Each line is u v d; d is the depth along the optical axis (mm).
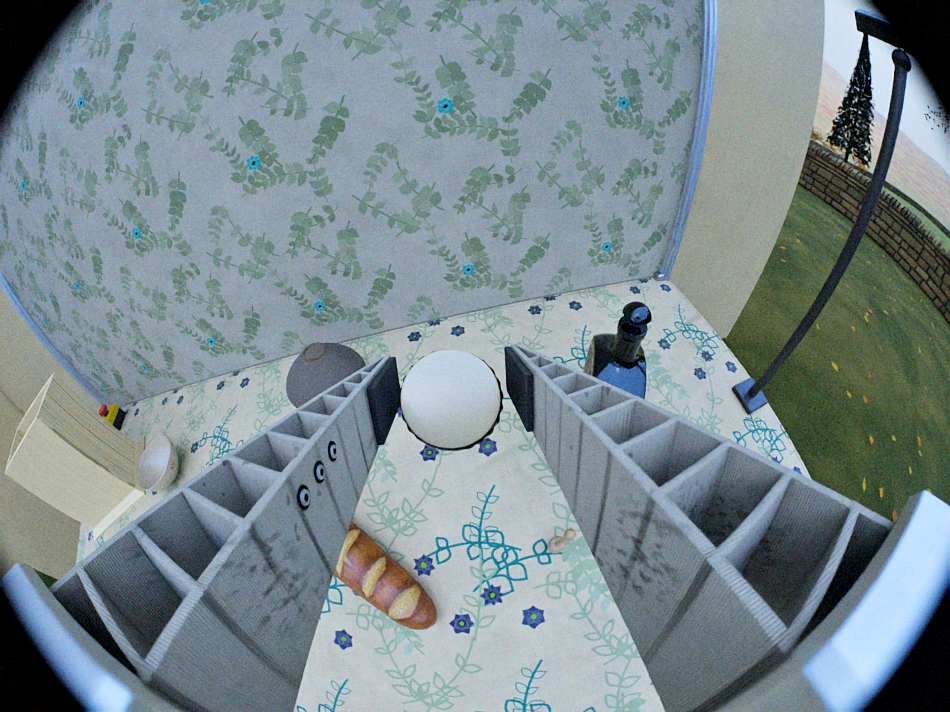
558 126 384
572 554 326
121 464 363
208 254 392
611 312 595
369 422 73
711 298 1101
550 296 642
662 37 263
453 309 616
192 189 307
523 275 589
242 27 171
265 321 526
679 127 390
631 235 561
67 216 193
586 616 270
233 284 449
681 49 275
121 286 348
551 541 321
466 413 80
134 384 522
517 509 375
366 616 288
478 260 544
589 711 180
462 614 290
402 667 242
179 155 261
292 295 503
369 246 477
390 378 93
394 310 586
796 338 298
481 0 228
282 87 260
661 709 156
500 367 533
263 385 559
